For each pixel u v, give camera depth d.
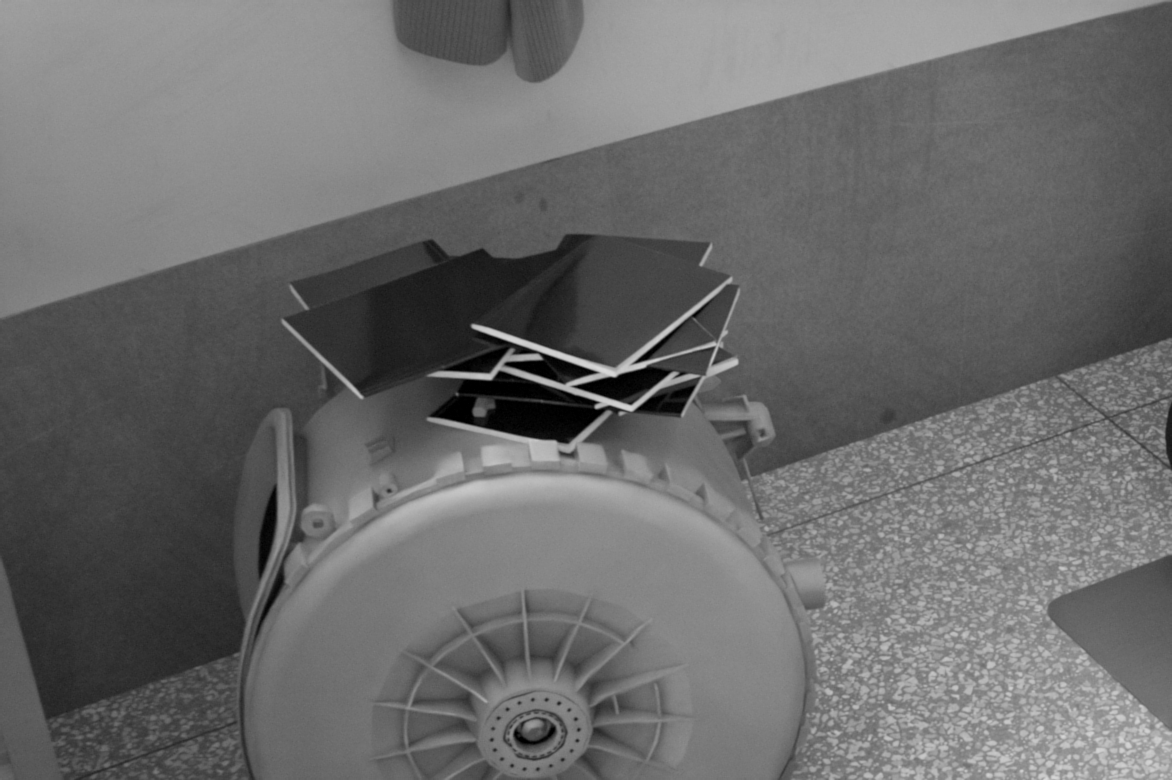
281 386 2.678
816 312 3.061
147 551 2.676
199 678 2.769
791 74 2.874
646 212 2.847
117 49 2.385
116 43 2.381
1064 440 3.216
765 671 2.344
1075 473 3.155
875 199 3.028
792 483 3.120
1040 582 2.966
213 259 2.555
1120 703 2.786
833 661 2.832
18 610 2.613
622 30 2.716
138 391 2.577
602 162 2.779
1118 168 3.227
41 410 2.519
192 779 2.628
